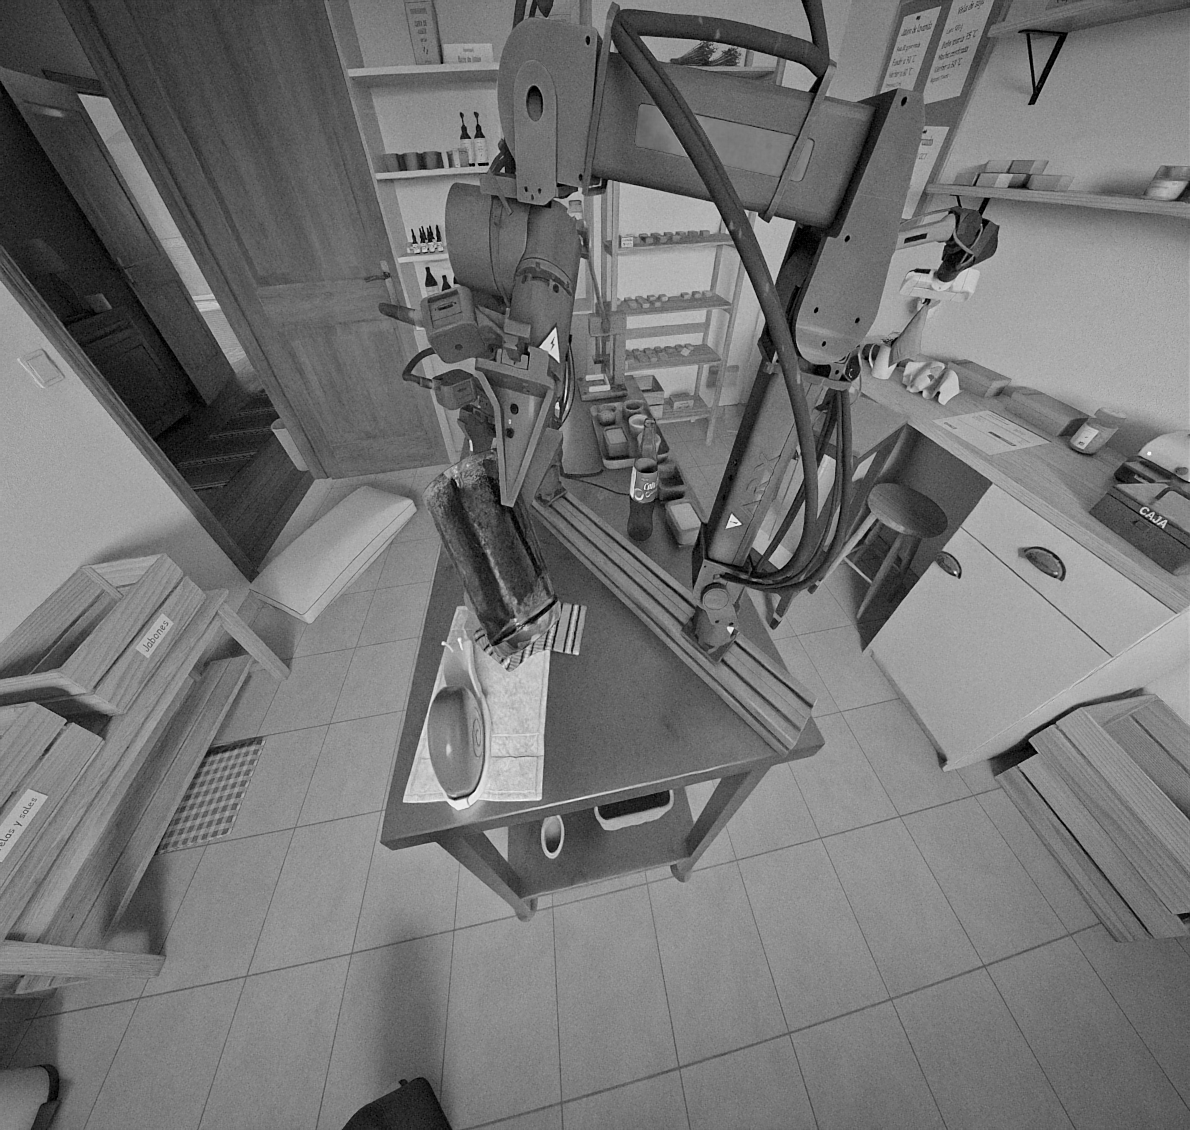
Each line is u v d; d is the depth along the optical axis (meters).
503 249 0.274
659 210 2.160
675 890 1.081
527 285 0.270
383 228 1.834
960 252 0.980
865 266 0.225
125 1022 0.922
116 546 1.265
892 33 1.573
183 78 1.434
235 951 1.014
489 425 0.507
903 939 0.991
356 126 1.607
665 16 0.183
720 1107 0.823
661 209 2.158
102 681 1.057
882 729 1.362
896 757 1.297
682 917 1.042
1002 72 1.231
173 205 1.674
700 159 0.162
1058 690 0.916
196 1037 0.906
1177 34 0.871
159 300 3.243
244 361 4.498
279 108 1.534
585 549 0.665
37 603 1.046
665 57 1.785
